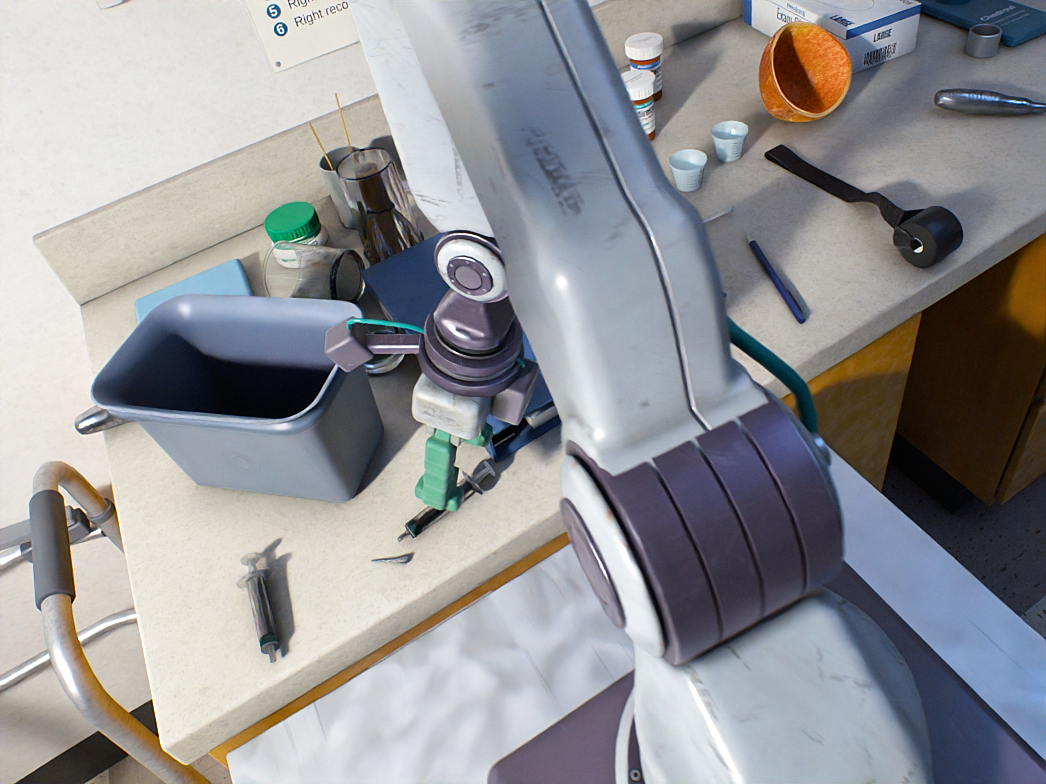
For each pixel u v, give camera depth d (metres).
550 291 0.226
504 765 0.350
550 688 0.585
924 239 0.761
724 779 0.245
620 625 0.250
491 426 0.635
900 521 0.637
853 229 0.844
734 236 0.866
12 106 0.834
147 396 0.678
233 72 0.931
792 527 0.235
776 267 0.819
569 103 0.232
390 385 0.783
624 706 0.359
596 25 0.239
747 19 1.225
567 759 0.347
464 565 0.627
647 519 0.229
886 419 0.944
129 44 0.859
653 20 1.173
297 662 0.589
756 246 0.837
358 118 1.020
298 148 1.001
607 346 0.228
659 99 1.107
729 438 0.241
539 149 0.228
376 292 0.833
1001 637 0.559
